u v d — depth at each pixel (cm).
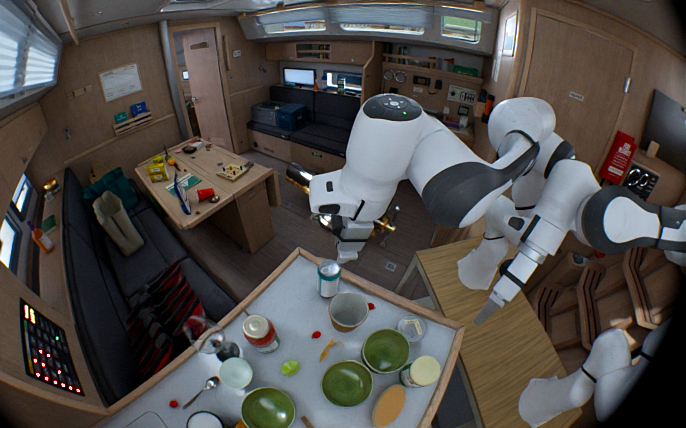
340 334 49.7
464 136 167.8
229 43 257.6
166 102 217.2
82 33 107.3
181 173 157.8
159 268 111.2
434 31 151.2
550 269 85.3
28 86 48.2
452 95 196.3
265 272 160.2
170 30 190.9
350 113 271.7
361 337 48.2
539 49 60.8
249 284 150.3
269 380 38.5
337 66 283.0
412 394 31.6
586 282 52.3
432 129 26.6
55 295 46.9
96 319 49.0
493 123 32.5
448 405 50.9
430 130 26.6
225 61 262.6
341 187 32.2
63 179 122.6
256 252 177.6
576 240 69.4
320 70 301.6
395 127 22.6
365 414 29.3
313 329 51.5
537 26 56.8
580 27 41.0
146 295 50.8
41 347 17.8
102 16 91.0
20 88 40.1
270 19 227.8
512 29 73.8
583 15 37.5
